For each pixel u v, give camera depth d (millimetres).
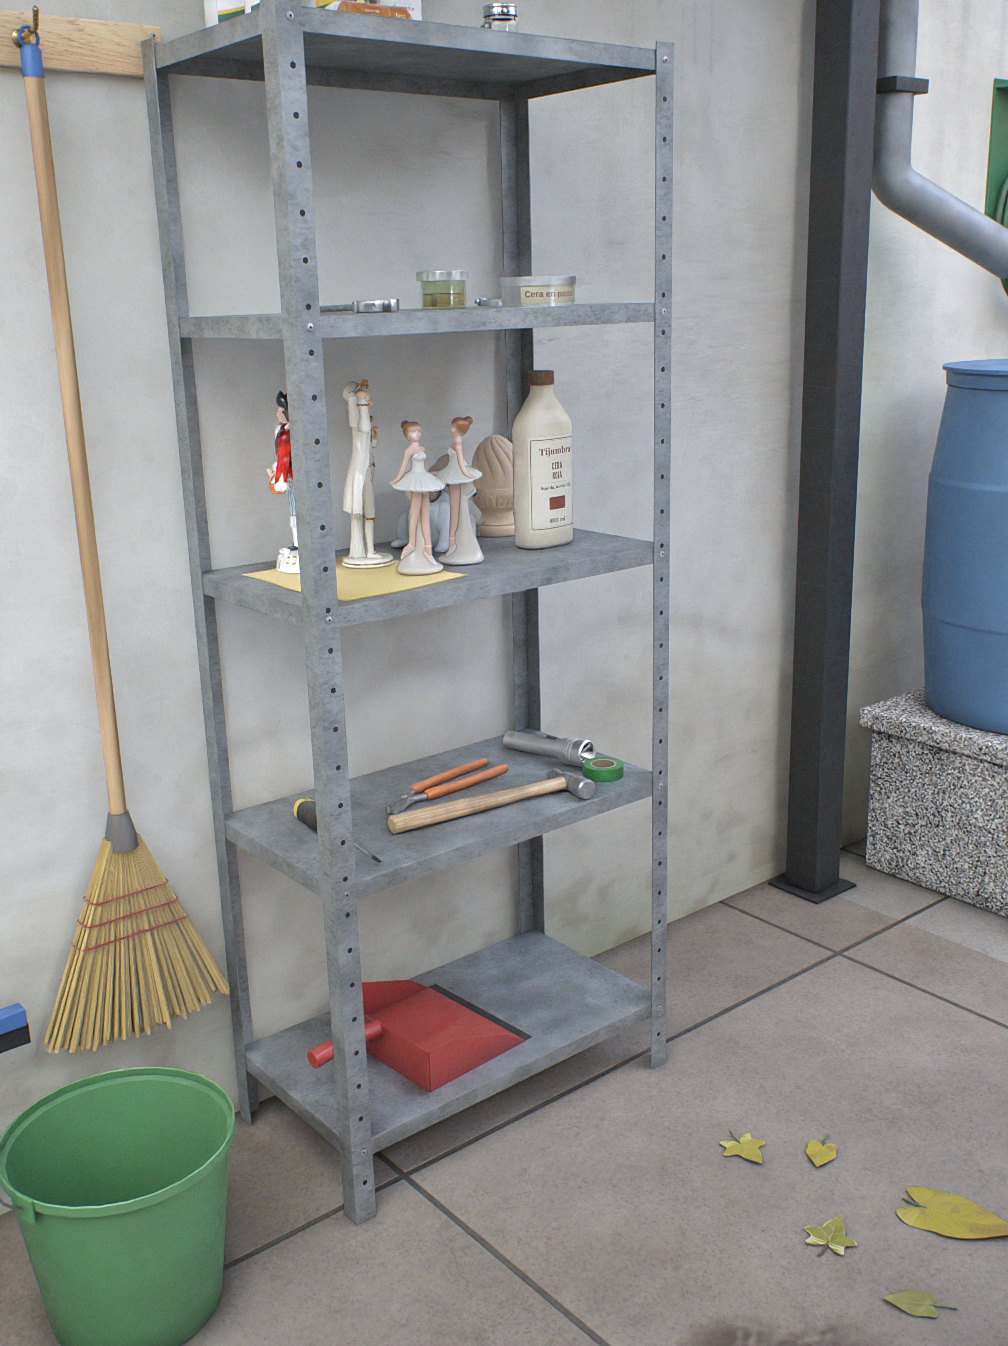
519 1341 1605
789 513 2632
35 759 1754
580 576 1839
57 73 1600
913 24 2391
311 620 1588
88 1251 1513
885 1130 1983
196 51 1546
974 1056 2165
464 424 1786
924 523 2932
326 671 1602
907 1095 2067
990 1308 1635
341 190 1871
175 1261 1561
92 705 1789
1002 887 2620
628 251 2230
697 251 2331
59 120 1613
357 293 1920
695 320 2361
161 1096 1747
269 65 1426
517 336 2096
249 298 1815
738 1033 2251
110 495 1747
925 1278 1687
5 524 1668
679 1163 1922
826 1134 1971
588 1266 1724
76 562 1736
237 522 1871
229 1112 1668
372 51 1687
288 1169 1933
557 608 2290
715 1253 1741
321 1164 1942
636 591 2404
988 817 2614
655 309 1825
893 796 2783
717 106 2292
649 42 2169
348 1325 1637
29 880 1782
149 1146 1759
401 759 2140
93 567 1697
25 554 1692
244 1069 2014
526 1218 1817
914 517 2903
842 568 2579
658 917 2087
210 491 1836
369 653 2059
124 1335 1566
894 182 2459
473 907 2305
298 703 1995
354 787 2023
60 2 1587
